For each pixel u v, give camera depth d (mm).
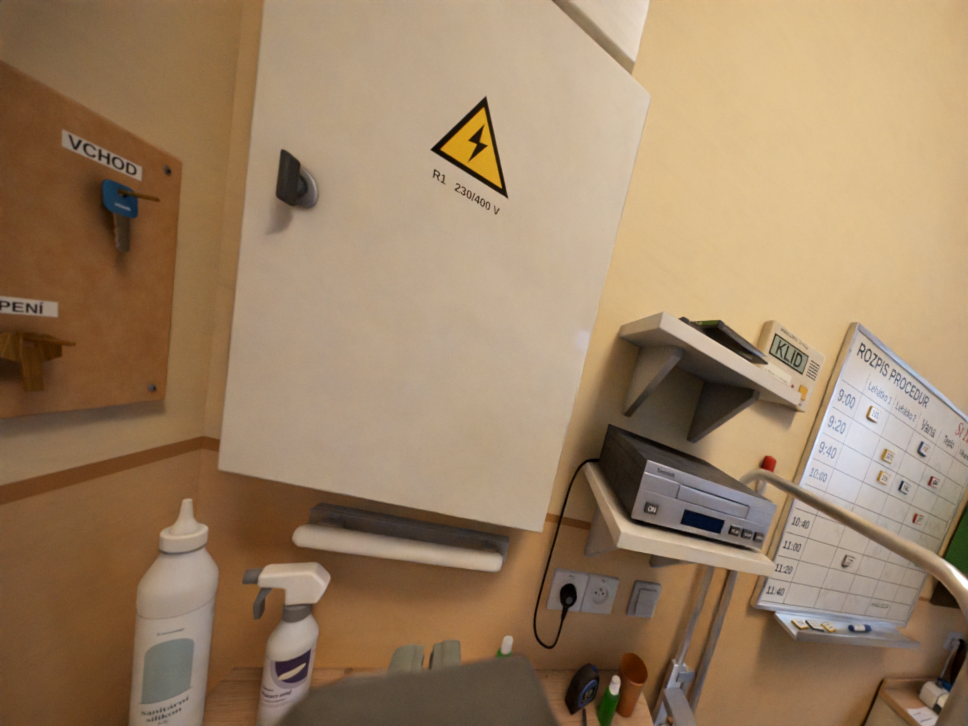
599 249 406
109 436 301
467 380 385
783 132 578
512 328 390
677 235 550
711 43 500
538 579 604
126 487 324
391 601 516
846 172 647
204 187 332
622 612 697
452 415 388
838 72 590
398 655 111
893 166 688
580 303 413
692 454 668
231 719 407
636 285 544
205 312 361
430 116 319
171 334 333
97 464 297
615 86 372
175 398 351
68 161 233
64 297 246
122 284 278
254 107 277
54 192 230
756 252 614
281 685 398
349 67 292
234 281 372
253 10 332
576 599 612
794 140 589
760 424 718
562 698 611
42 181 224
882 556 1001
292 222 301
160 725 313
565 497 564
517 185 359
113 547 325
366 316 337
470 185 344
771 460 718
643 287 549
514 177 356
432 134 323
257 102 277
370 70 297
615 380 569
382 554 433
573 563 624
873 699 1265
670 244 549
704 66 504
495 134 341
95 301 263
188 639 312
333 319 328
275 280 306
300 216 302
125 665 363
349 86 295
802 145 597
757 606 824
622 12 398
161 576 291
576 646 672
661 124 500
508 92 337
